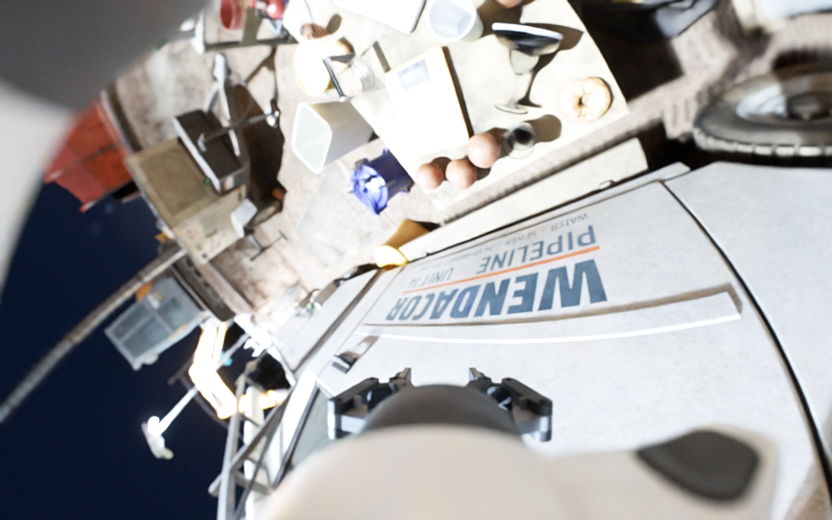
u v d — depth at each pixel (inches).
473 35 11.51
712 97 18.66
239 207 89.14
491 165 17.37
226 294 153.88
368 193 52.00
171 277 132.02
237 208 88.92
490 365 16.44
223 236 99.93
